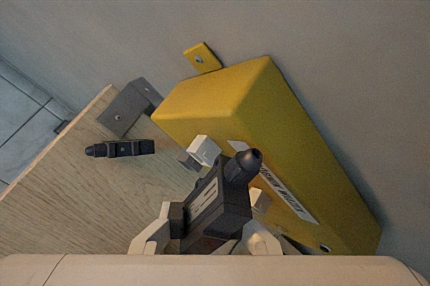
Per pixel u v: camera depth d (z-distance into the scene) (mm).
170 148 371
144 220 351
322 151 183
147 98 342
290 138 160
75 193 299
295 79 156
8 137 910
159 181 363
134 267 108
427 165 153
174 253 382
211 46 176
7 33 505
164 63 236
